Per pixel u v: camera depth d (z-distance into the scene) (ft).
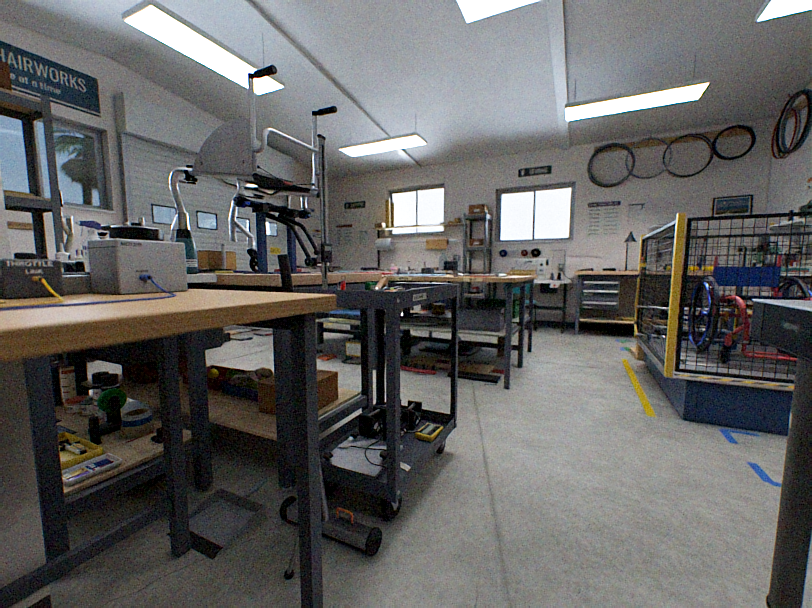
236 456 5.749
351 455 4.708
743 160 14.799
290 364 4.732
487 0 7.742
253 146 4.561
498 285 19.711
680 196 15.825
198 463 4.791
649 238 9.988
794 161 12.839
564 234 18.449
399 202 22.514
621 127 15.634
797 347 2.519
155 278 2.899
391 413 3.830
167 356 3.523
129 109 12.887
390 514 4.218
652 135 16.058
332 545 3.897
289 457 4.796
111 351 6.811
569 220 18.274
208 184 16.314
